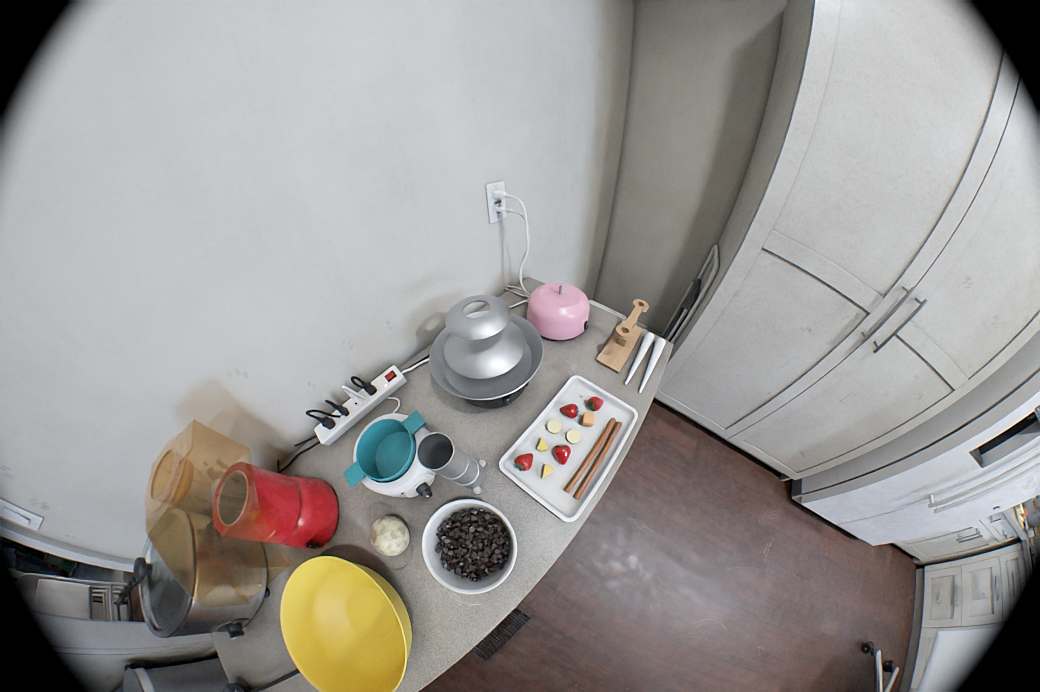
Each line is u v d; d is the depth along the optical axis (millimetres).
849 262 261
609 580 628
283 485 223
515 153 521
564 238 965
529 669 363
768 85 314
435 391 519
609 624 484
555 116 533
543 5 245
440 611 207
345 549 257
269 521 165
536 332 472
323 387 415
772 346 571
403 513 324
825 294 356
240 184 151
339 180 269
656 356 545
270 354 292
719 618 372
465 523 291
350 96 196
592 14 324
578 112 588
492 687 296
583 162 774
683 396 1020
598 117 679
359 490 344
